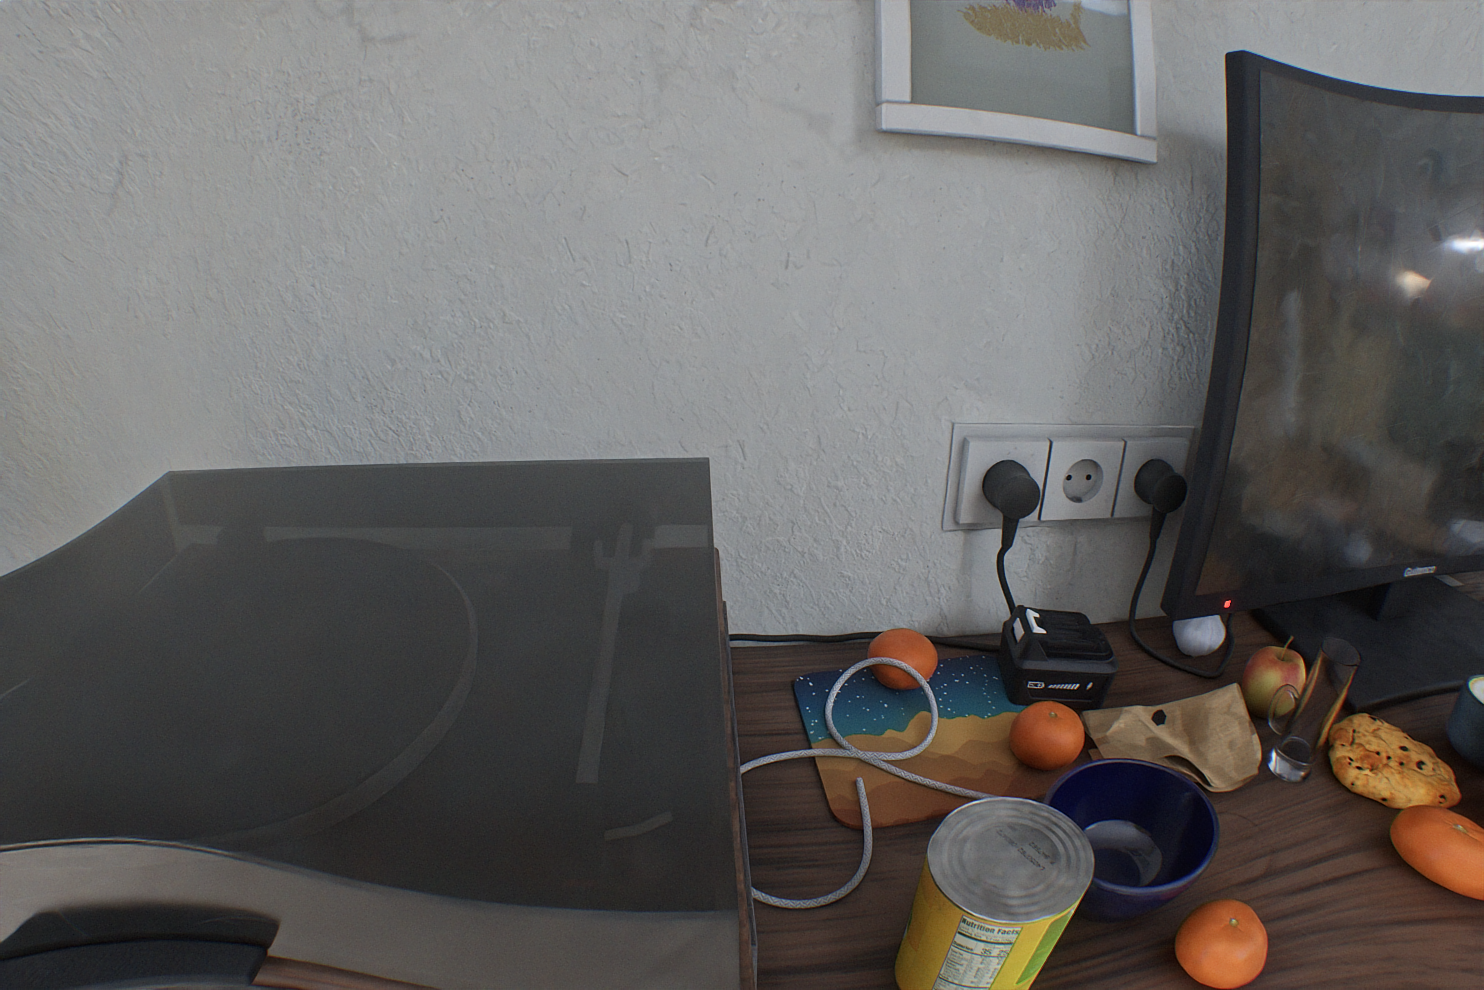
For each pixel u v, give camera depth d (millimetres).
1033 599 633
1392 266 413
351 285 487
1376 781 371
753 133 475
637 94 459
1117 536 617
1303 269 411
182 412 504
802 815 435
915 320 533
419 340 509
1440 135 376
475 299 502
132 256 445
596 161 474
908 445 569
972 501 577
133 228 436
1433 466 488
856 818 427
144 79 395
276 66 409
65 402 483
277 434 523
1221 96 472
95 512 527
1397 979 272
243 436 520
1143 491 574
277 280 477
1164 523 617
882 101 456
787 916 361
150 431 505
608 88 455
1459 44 459
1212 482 468
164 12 381
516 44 435
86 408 488
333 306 491
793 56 456
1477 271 418
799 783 462
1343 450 470
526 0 422
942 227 509
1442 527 517
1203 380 568
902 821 426
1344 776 389
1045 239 516
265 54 403
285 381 508
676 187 486
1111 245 520
